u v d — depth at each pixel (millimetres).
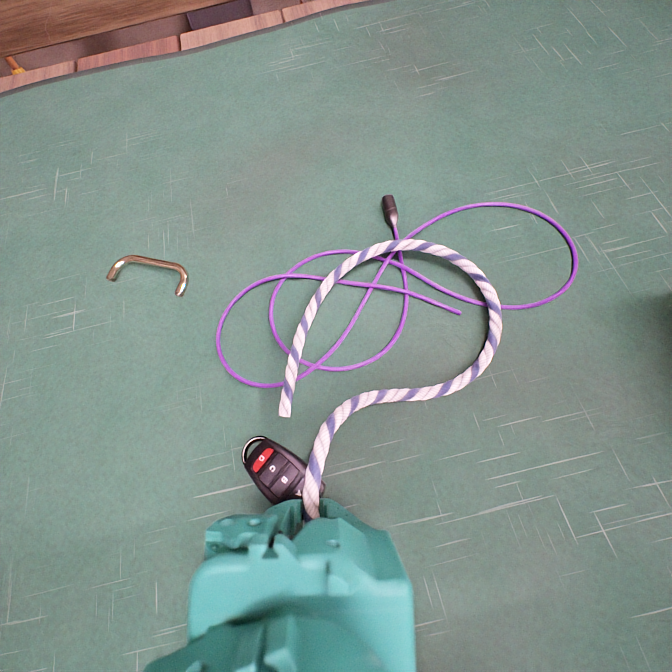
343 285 302
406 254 308
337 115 384
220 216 344
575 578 211
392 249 290
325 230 326
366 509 235
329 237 322
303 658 70
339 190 343
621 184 315
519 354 265
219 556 97
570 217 307
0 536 251
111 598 230
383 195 335
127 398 281
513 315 278
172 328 302
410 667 94
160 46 468
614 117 345
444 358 270
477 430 248
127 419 275
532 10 420
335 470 247
